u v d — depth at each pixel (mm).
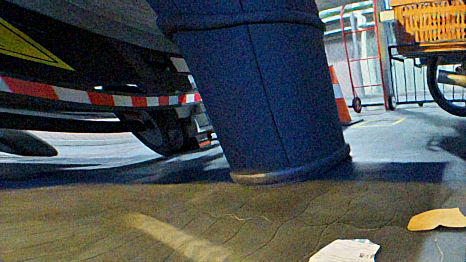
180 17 338
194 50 380
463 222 382
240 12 360
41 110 1353
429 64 1325
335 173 663
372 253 326
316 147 622
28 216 534
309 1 476
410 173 624
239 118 477
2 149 2003
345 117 1625
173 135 1424
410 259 319
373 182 581
